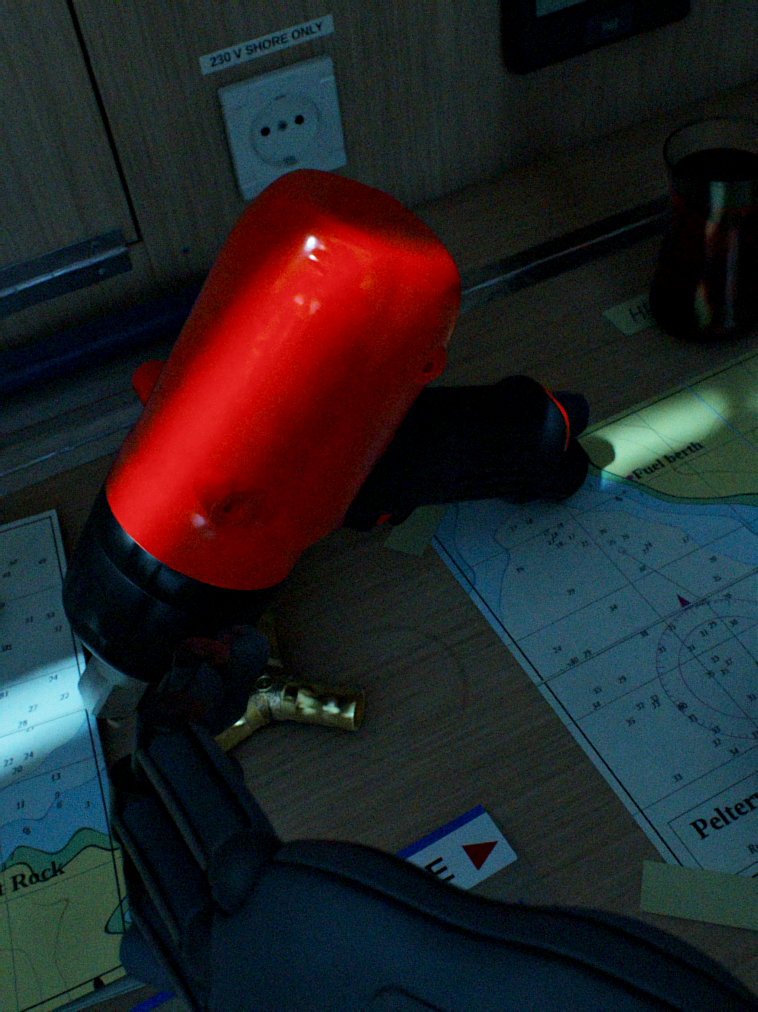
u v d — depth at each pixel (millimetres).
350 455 373
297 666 469
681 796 415
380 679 461
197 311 361
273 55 572
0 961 396
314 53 581
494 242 639
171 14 537
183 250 621
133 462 383
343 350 343
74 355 591
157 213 601
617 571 483
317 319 337
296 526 385
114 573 393
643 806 414
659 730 433
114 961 384
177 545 378
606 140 693
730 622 461
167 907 205
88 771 440
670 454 523
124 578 391
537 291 608
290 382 348
